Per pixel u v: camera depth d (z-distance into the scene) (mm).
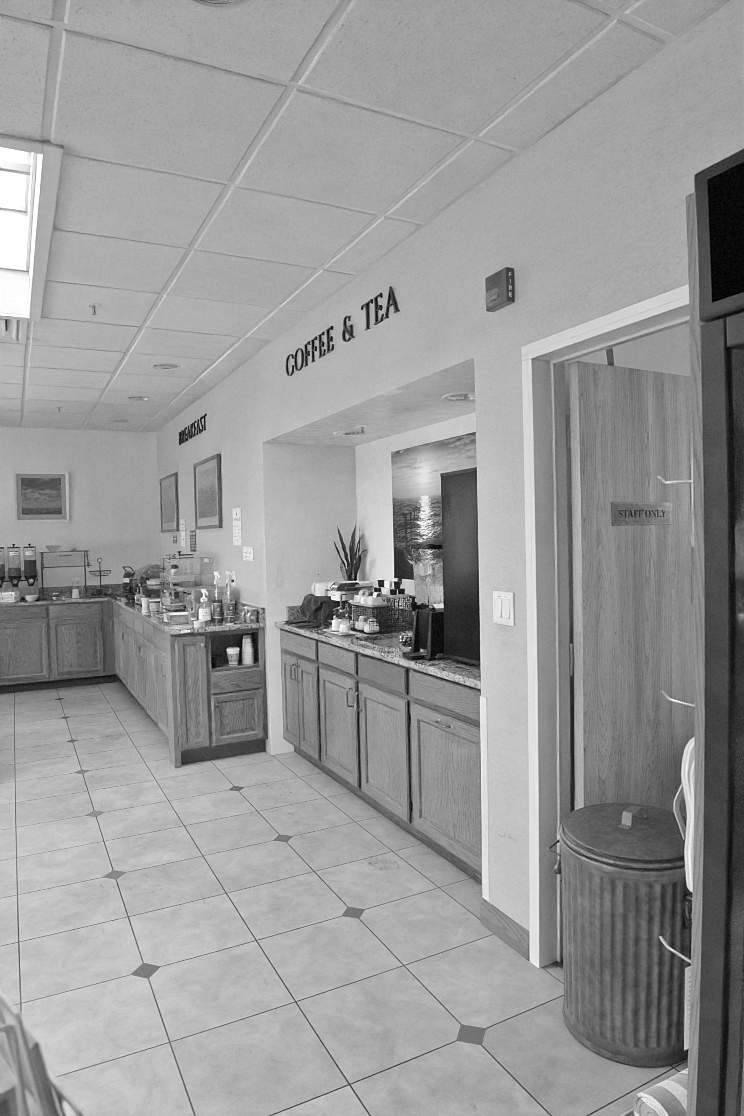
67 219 2658
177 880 3021
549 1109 1730
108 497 7843
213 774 4415
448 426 3982
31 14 1577
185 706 4548
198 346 4528
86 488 7733
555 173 2146
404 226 2827
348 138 2174
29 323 3933
